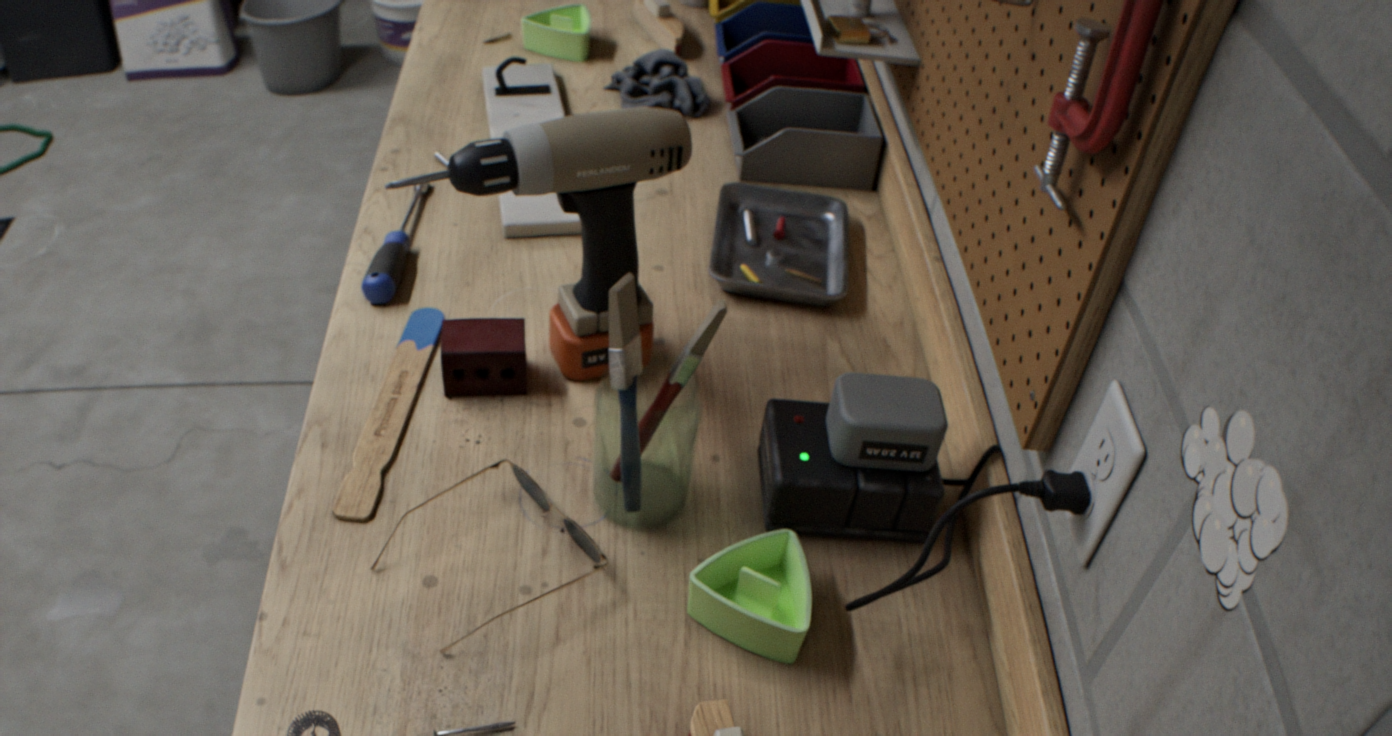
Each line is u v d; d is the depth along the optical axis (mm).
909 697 866
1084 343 721
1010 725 839
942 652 888
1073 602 774
